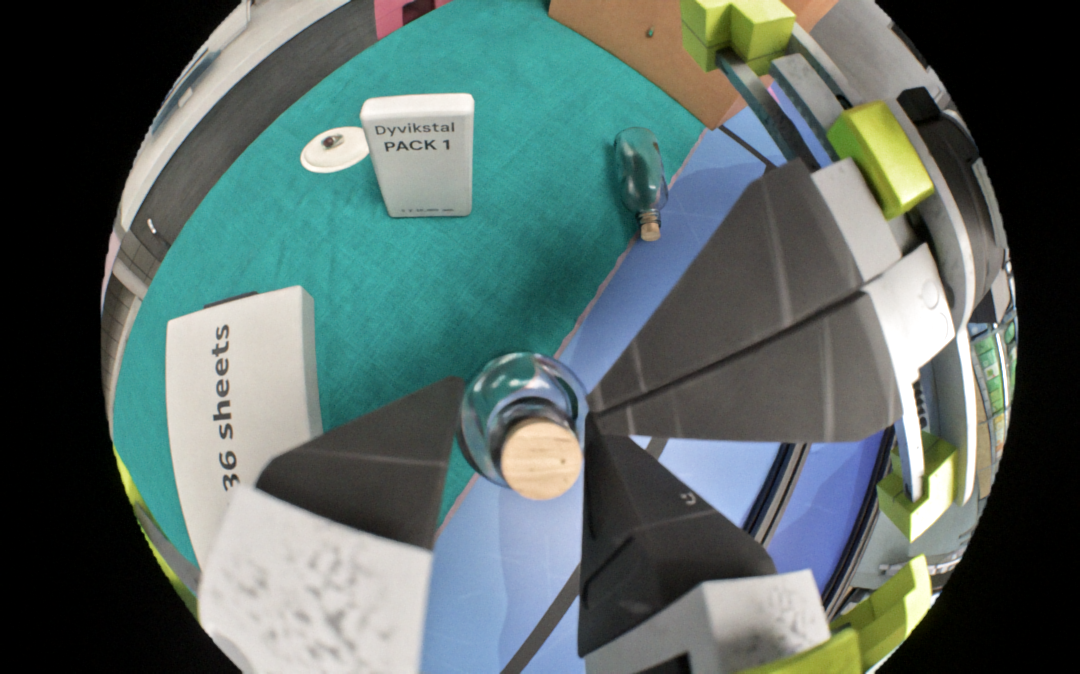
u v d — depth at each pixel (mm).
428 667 204
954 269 51
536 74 357
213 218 254
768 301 65
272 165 279
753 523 268
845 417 59
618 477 75
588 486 89
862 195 58
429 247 285
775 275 63
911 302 59
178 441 179
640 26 331
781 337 65
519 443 73
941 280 58
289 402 210
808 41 64
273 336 218
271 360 214
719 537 62
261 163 277
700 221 341
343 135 287
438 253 286
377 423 65
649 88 382
